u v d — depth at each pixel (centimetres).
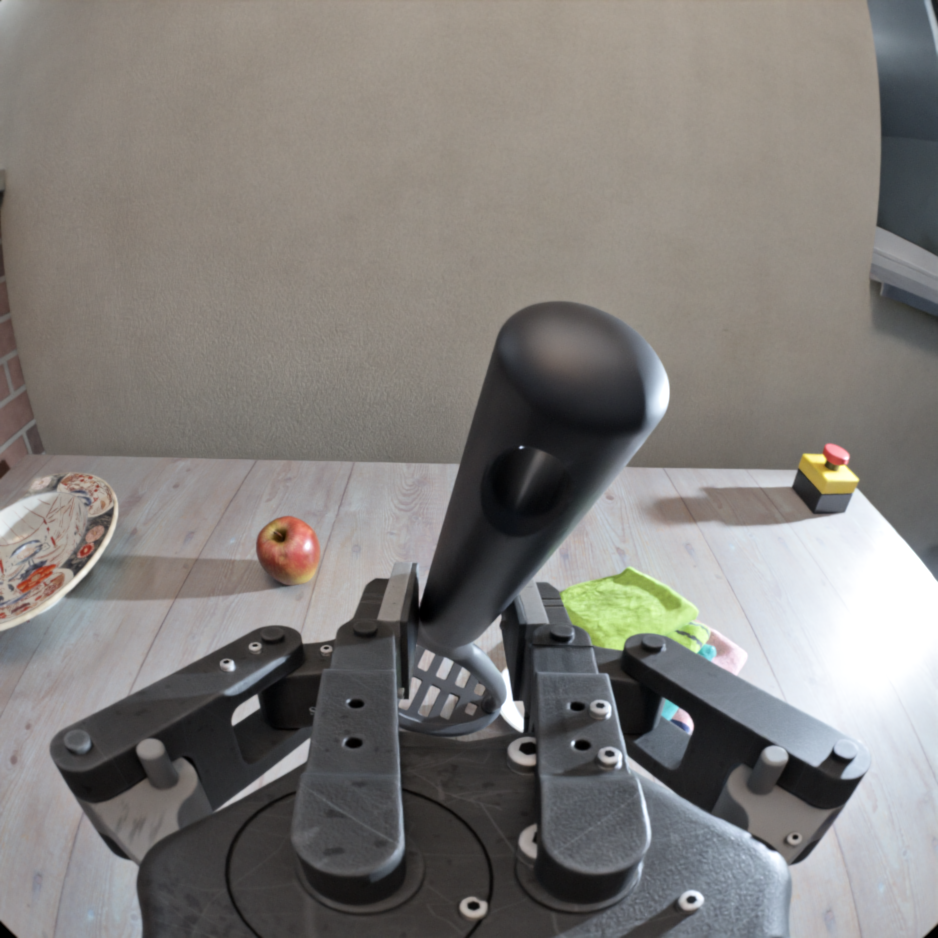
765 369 71.6
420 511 55.8
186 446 76.9
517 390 5.2
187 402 72.8
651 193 58.6
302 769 6.0
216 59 45.9
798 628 39.7
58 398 70.8
